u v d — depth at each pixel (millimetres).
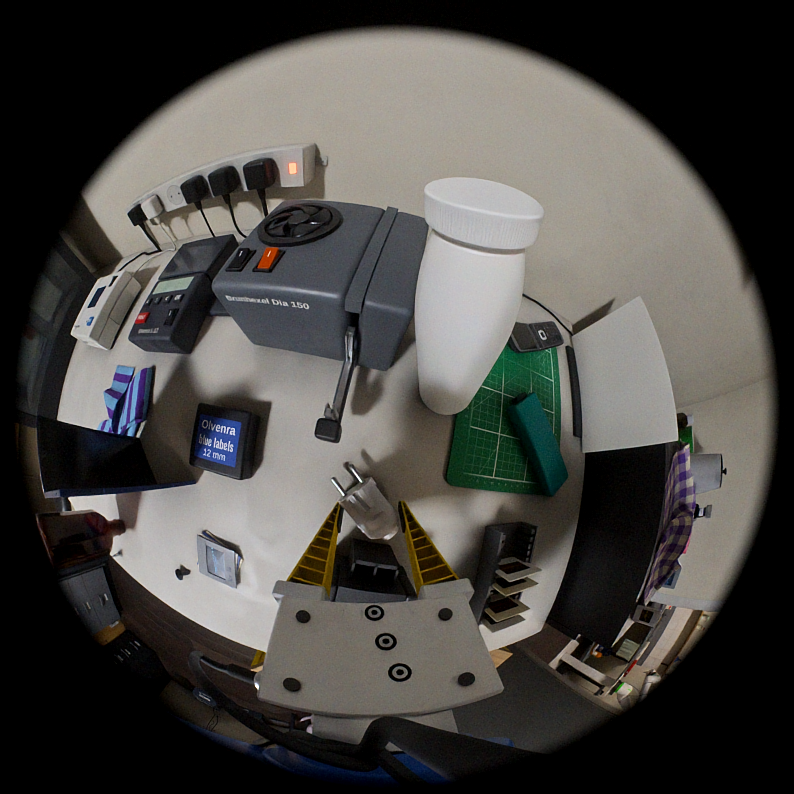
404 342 232
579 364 280
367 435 203
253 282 104
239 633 115
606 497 214
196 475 155
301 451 187
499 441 227
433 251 66
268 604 140
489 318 77
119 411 129
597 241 152
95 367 116
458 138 99
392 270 124
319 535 132
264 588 145
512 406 226
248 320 140
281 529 166
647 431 145
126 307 140
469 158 121
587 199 106
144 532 113
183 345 159
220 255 169
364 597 118
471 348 95
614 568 145
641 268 138
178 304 141
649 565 93
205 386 176
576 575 204
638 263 135
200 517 146
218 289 102
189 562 126
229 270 100
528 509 221
